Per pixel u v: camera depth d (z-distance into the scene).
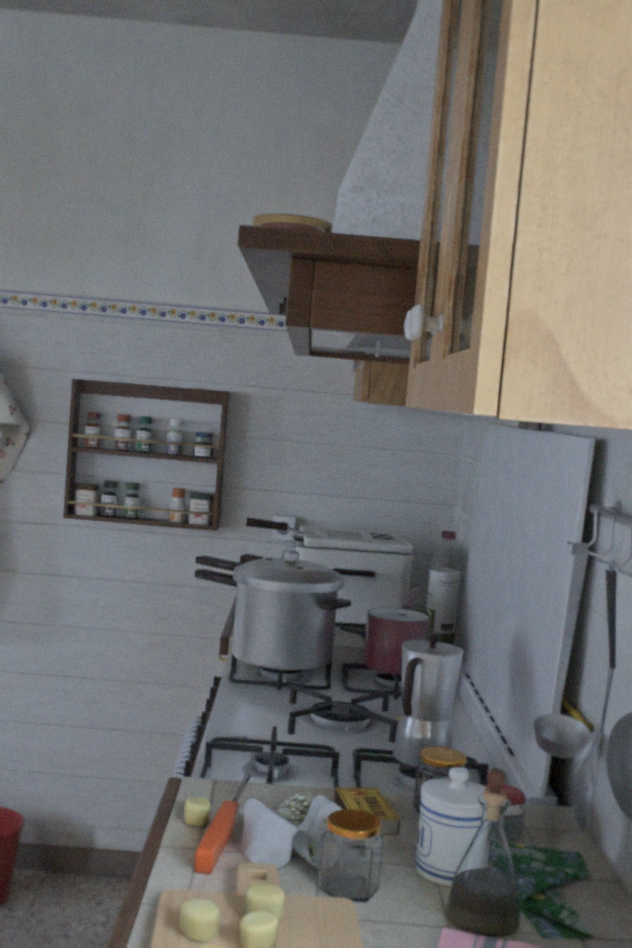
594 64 0.782
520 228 0.791
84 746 3.094
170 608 3.062
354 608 2.670
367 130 1.523
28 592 3.055
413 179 1.497
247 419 3.020
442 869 1.274
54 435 3.019
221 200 2.977
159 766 3.100
